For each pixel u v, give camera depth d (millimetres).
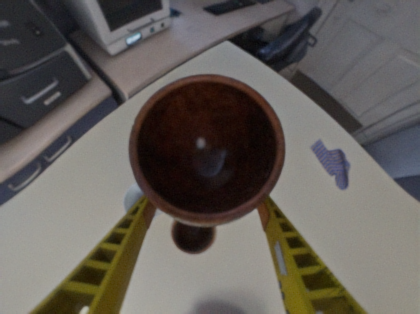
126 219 79
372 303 403
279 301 393
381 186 546
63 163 468
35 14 306
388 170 936
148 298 371
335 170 530
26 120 425
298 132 584
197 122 120
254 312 379
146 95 580
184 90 87
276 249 72
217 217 66
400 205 525
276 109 609
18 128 422
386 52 870
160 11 642
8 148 437
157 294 378
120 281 56
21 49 323
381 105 1088
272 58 791
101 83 553
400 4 745
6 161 423
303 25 642
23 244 375
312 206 496
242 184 107
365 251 455
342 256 446
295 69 1500
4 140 413
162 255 416
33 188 429
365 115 1251
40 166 509
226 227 456
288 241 72
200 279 403
